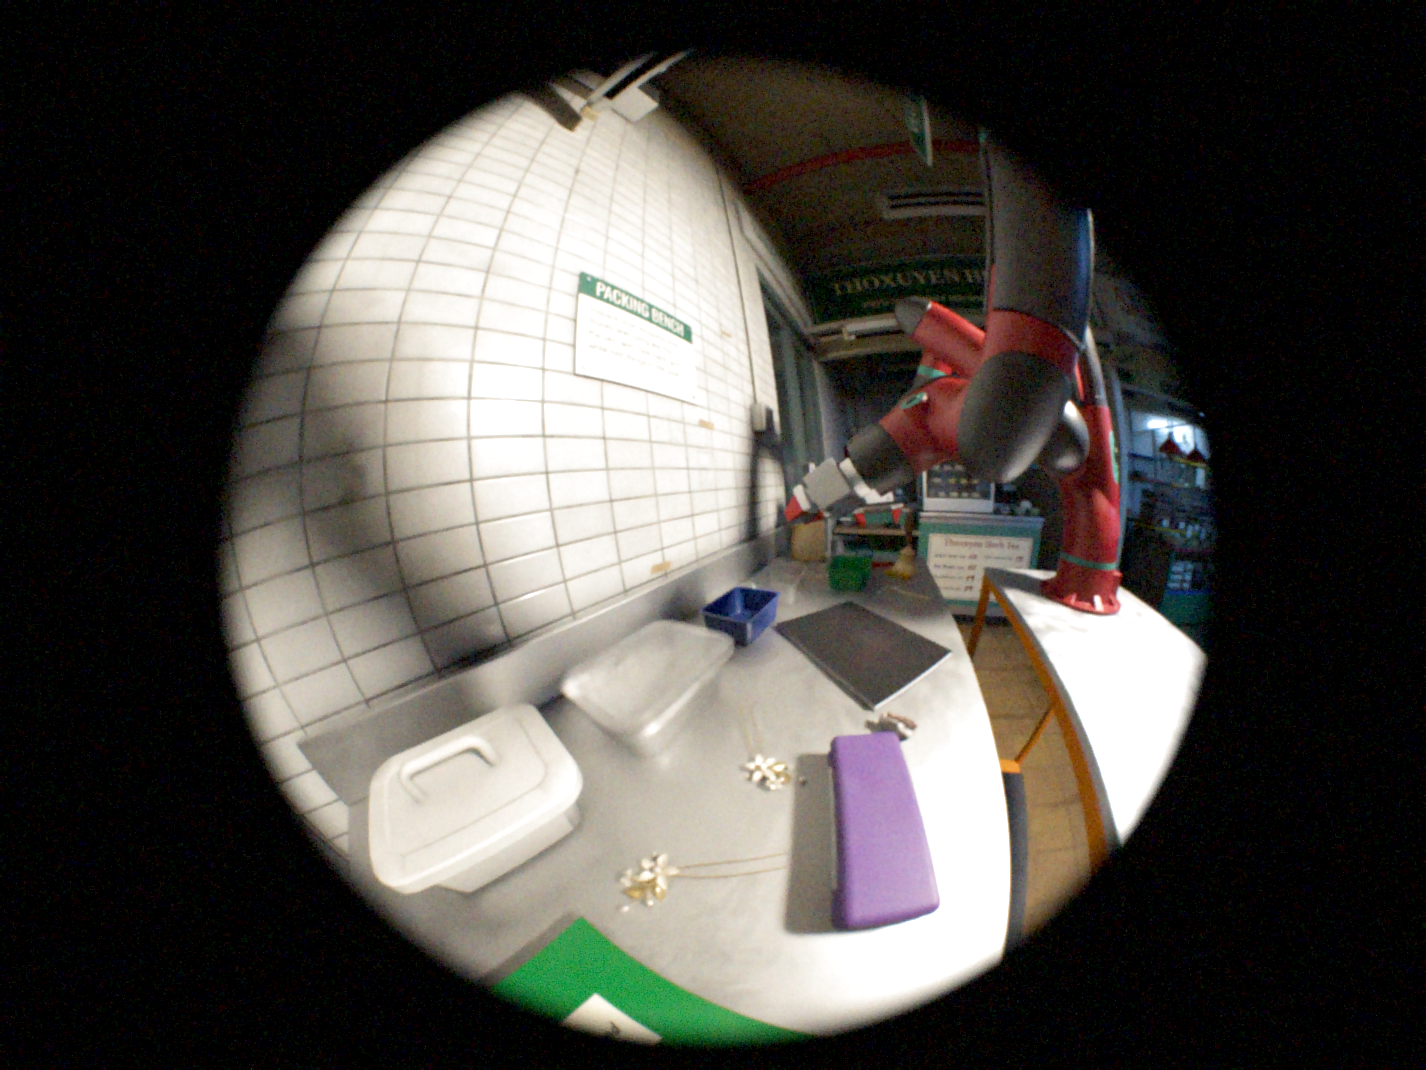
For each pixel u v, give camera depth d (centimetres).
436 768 9.5
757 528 84.2
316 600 7.6
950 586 157.7
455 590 21.5
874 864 7.3
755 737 23.0
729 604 50.2
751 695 29.3
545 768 12.7
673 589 48.2
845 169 42.7
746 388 75.5
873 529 186.3
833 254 132.3
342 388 7.6
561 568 33.3
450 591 21.0
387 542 14.9
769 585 65.0
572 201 19.7
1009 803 27.1
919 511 167.8
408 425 15.3
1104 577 18.0
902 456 24.8
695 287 51.3
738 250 69.2
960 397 14.1
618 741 22.9
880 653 31.4
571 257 24.9
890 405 275.3
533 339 25.1
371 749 8.4
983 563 140.1
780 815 14.4
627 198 27.6
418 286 10.0
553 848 10.5
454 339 16.7
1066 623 21.2
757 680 31.9
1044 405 8.3
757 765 19.2
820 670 32.0
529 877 7.5
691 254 48.1
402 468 15.6
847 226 109.9
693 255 48.8
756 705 27.5
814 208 97.6
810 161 45.3
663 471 49.0
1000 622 138.7
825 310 152.2
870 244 111.3
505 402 24.3
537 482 29.6
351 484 10.9
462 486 21.7
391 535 15.2
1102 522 18.1
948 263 85.6
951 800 10.8
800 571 73.0
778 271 101.8
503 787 10.3
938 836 8.6
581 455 34.7
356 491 11.5
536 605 30.2
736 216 67.0
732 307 66.9
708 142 41.0
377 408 11.8
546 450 30.1
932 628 35.4
